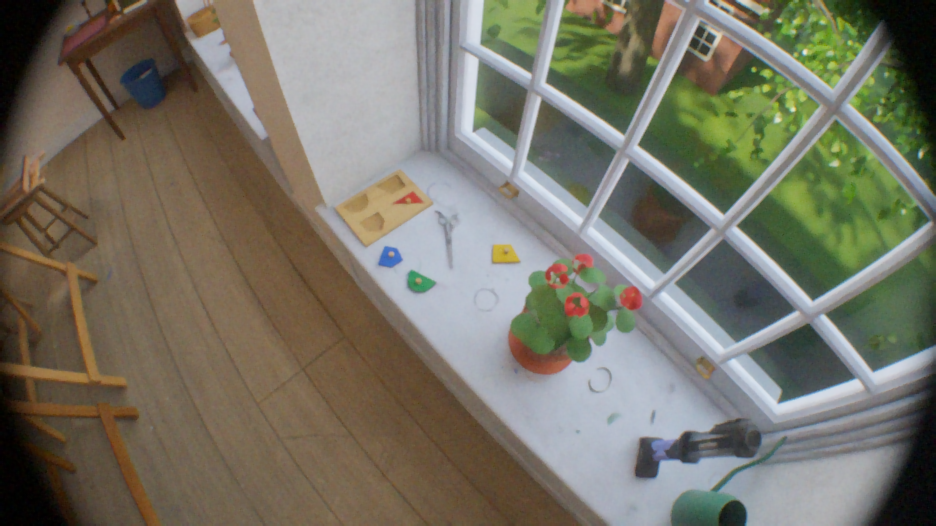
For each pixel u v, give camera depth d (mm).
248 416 1122
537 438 744
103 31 1222
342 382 1210
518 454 1025
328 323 1308
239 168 1647
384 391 1206
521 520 1024
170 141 1742
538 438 744
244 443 1076
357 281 1315
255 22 541
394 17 704
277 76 621
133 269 1350
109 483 913
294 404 1159
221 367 1193
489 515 1030
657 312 821
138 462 978
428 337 842
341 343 1276
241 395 1154
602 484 697
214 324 1269
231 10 623
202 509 944
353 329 1304
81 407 832
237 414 1120
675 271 710
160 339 1215
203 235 1455
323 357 1247
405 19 727
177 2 1389
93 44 1245
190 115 1851
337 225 973
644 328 857
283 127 857
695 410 777
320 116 766
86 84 1346
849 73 278
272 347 1248
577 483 699
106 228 1444
